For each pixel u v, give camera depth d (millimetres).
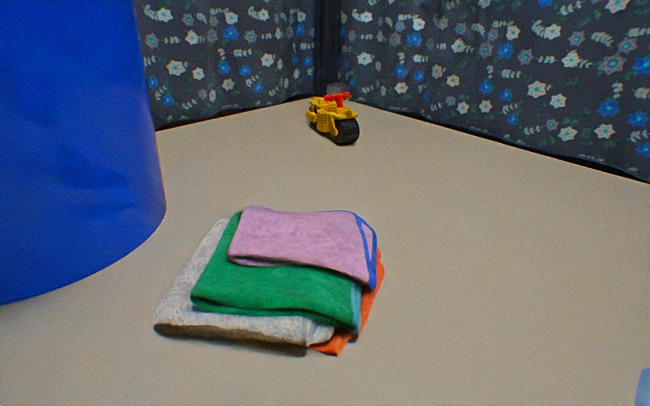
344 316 232
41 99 221
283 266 265
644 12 449
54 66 221
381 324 255
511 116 587
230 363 224
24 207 236
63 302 263
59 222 255
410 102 731
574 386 218
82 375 214
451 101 658
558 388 216
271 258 261
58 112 230
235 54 676
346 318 232
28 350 228
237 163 488
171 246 325
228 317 230
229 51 670
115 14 255
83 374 215
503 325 257
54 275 268
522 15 529
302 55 806
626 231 372
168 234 340
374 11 714
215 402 202
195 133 588
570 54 504
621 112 494
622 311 273
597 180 479
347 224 333
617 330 257
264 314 231
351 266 267
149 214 330
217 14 633
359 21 728
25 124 219
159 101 603
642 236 365
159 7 557
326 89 792
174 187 423
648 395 213
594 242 352
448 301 276
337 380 216
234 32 657
